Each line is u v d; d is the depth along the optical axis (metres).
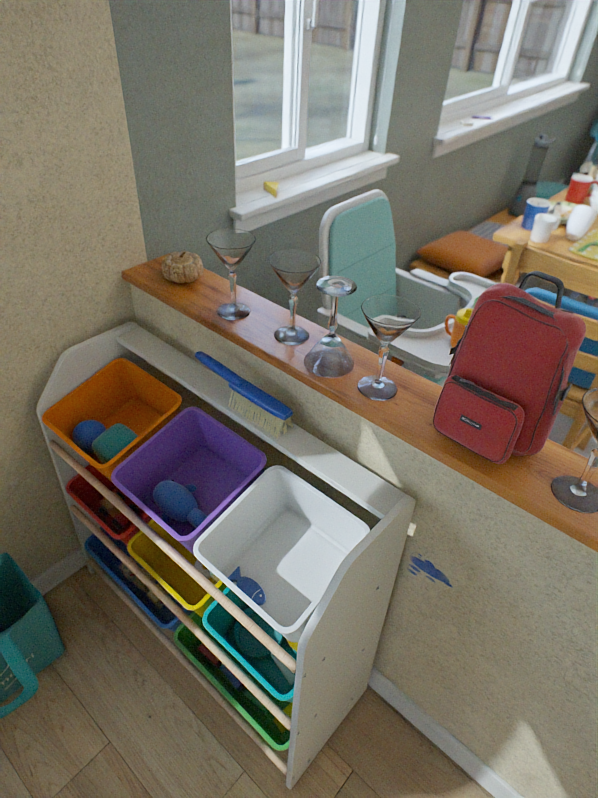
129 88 1.215
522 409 0.838
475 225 2.964
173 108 1.314
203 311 1.267
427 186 2.387
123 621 1.657
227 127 1.455
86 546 1.643
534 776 1.232
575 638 0.966
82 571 1.780
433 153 2.286
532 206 2.083
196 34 1.277
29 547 1.598
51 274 1.269
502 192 3.035
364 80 1.925
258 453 1.185
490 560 1.017
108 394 1.449
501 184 2.975
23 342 1.293
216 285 1.363
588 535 0.826
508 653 1.102
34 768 1.372
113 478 1.190
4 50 1.016
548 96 2.875
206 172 1.468
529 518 0.912
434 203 2.504
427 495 1.050
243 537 1.176
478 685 1.218
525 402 0.858
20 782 1.350
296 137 1.784
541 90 2.984
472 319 0.873
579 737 1.076
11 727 1.438
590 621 0.926
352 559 0.916
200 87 1.344
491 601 1.066
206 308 1.278
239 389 1.174
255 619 1.331
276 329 1.221
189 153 1.402
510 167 2.962
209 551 1.103
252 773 1.376
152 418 1.460
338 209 1.537
